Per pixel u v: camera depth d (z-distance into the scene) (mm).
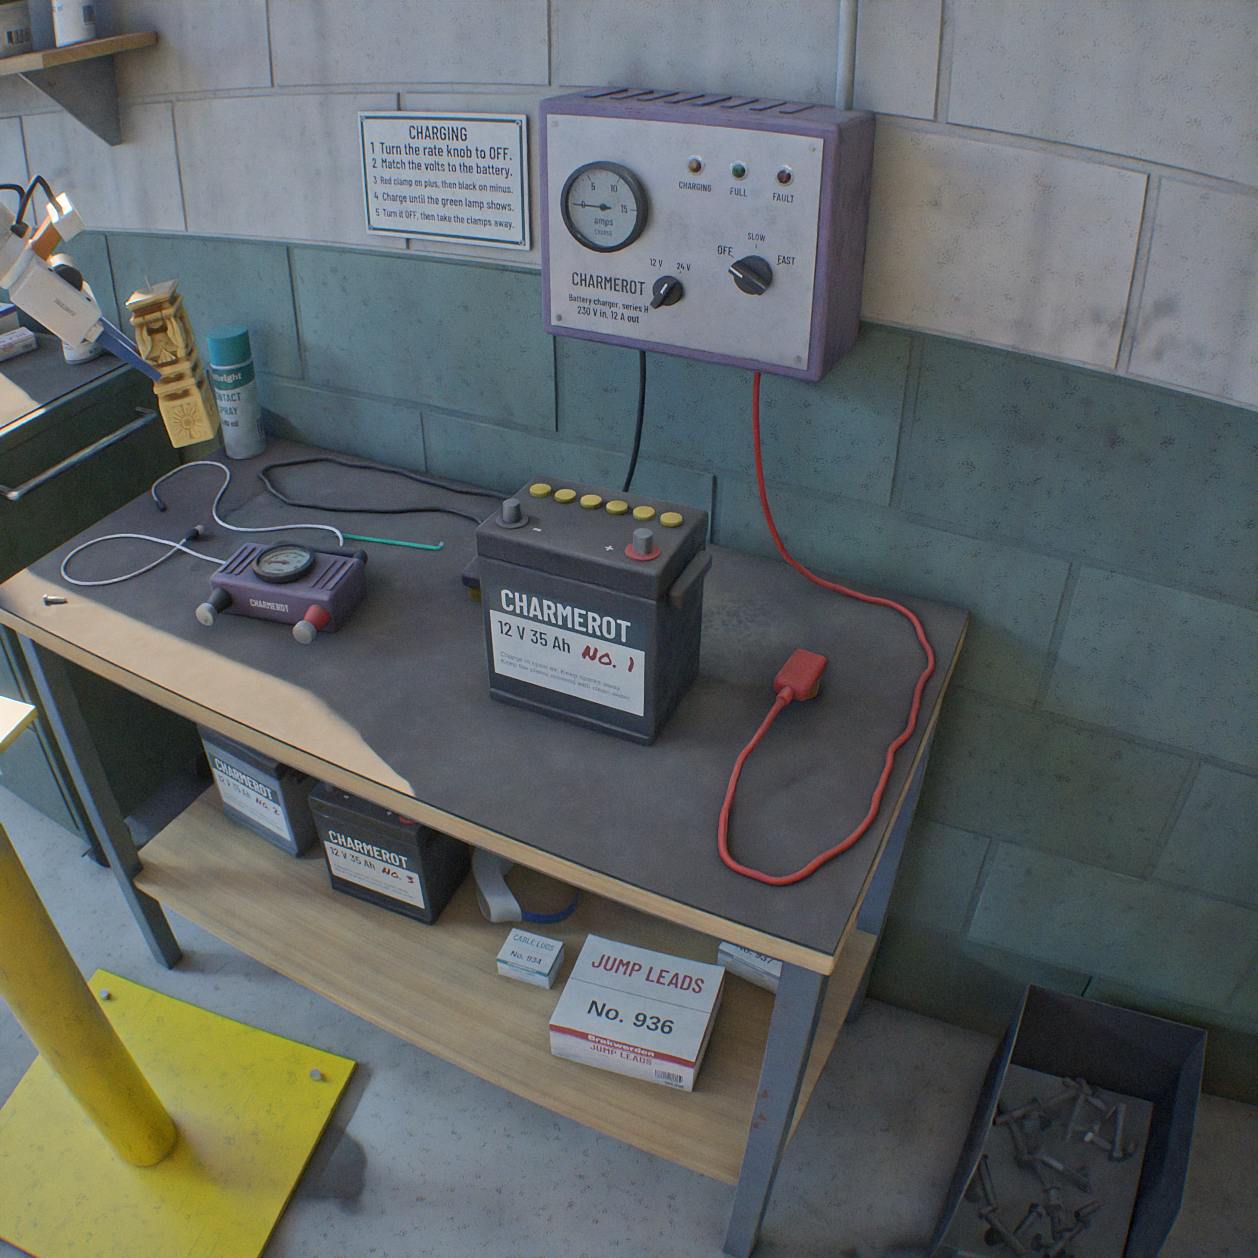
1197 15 793
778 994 922
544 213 1059
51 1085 1435
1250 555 1035
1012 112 931
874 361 1139
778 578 1288
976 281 1040
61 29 1284
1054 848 1353
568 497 1025
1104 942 1394
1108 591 1141
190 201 1470
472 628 1195
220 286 1530
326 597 1158
